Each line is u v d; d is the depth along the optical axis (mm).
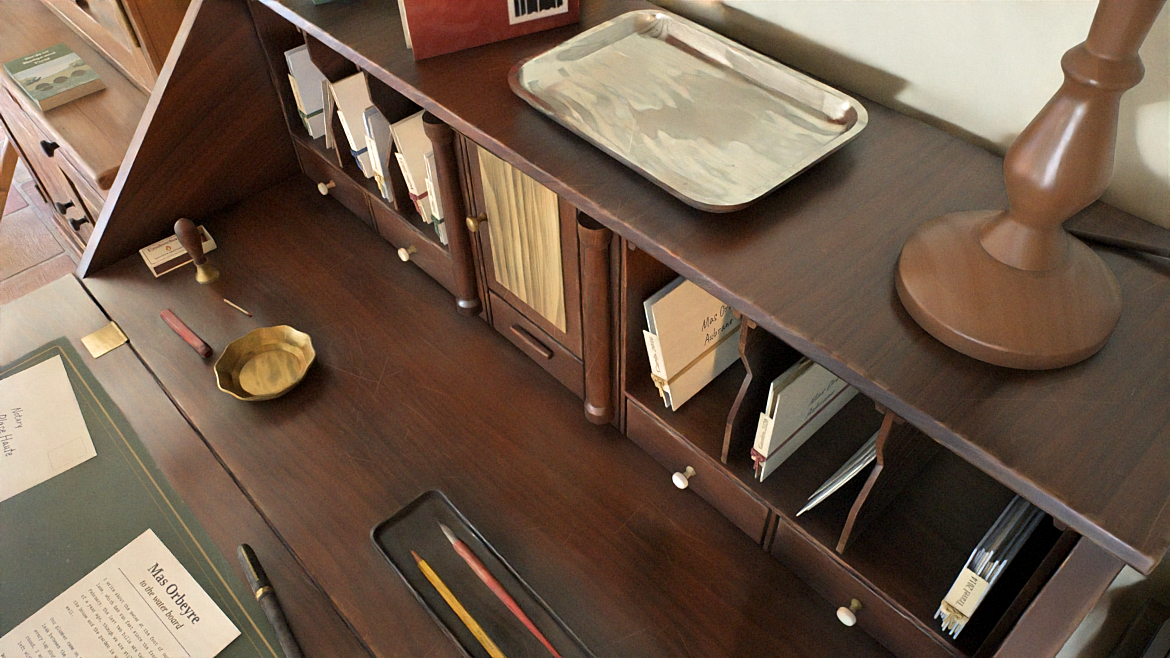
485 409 854
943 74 626
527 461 809
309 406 862
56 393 882
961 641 610
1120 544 401
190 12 945
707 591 714
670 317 711
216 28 962
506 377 882
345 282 988
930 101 645
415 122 895
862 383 475
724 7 746
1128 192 572
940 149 617
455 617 700
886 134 632
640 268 684
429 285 981
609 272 690
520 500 780
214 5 947
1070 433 442
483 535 740
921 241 516
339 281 989
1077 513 411
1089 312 468
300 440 833
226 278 998
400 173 942
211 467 814
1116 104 409
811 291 520
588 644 685
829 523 679
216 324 946
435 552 741
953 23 601
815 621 694
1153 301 506
